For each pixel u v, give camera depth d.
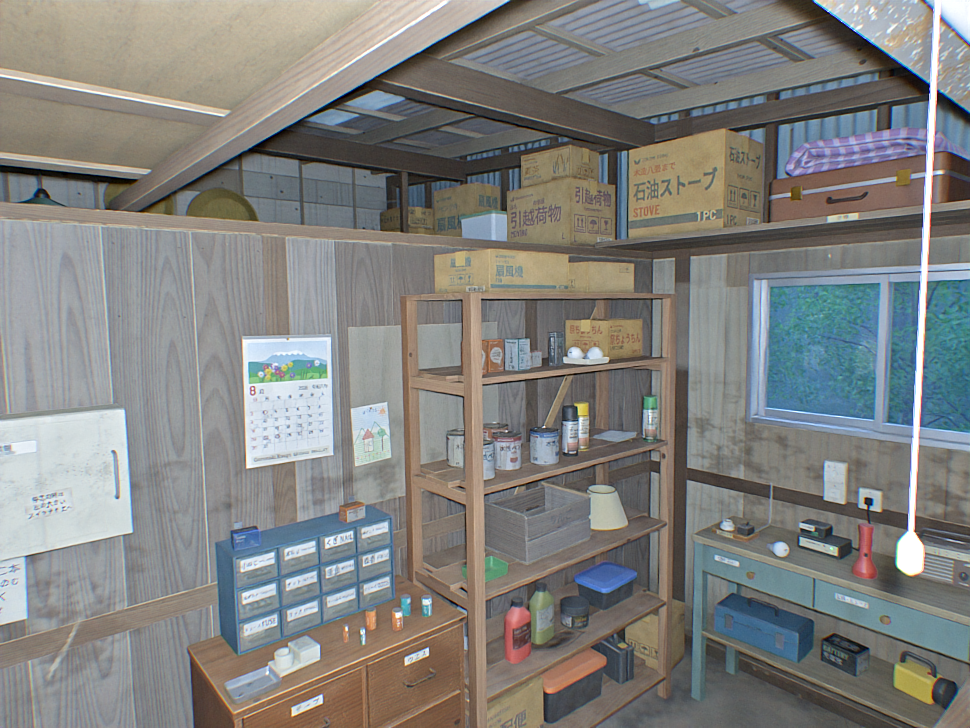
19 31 0.737
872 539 2.584
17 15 0.697
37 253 1.598
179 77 0.889
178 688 1.888
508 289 2.174
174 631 1.870
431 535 2.469
